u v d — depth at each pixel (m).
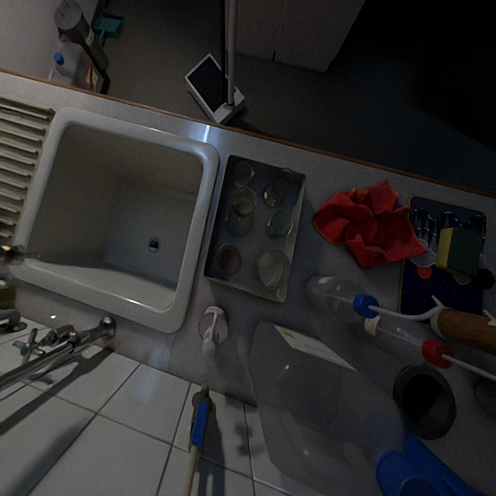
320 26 1.186
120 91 1.512
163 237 0.786
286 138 1.389
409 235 0.437
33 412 0.267
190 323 0.451
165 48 1.531
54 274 0.474
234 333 0.442
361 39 1.439
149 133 0.497
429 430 0.395
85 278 0.509
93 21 1.541
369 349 0.422
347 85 1.406
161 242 0.784
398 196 0.440
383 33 1.434
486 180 1.274
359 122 1.370
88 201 0.653
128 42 1.558
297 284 0.446
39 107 0.514
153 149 0.520
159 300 0.522
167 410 0.340
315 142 1.372
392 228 0.444
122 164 0.697
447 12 1.422
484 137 1.306
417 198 0.448
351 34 1.449
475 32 1.392
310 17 1.161
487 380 0.402
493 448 0.388
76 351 0.354
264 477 0.280
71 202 0.590
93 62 1.452
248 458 0.300
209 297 0.455
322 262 0.448
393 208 0.439
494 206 0.439
